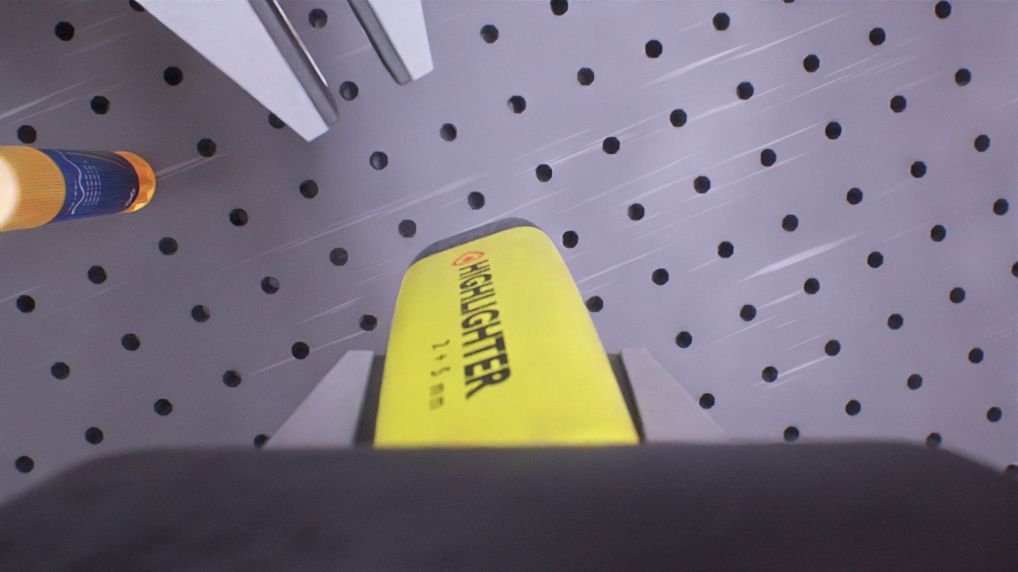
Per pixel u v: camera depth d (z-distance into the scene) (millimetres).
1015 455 291
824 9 262
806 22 262
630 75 259
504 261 112
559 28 255
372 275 261
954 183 274
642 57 259
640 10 257
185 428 262
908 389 284
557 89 258
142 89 246
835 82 266
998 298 282
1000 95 272
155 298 256
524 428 62
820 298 276
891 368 282
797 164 269
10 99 243
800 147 268
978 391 286
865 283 277
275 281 270
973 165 274
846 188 271
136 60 245
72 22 242
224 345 260
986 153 274
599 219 265
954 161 273
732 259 271
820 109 267
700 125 264
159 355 258
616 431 59
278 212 255
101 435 268
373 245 259
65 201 191
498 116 257
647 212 266
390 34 104
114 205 224
